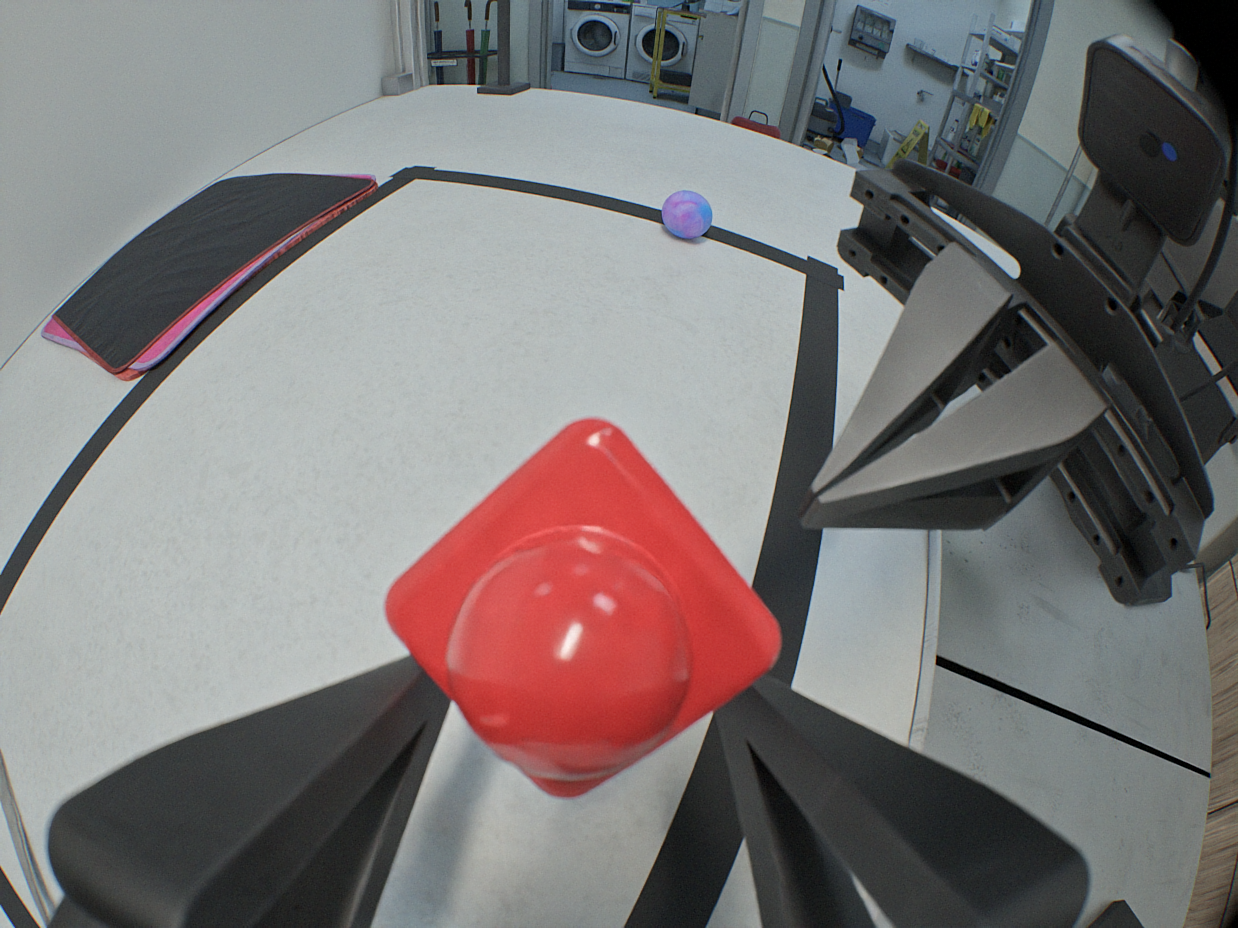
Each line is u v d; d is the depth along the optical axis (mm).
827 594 187
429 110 523
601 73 3520
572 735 50
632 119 504
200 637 167
